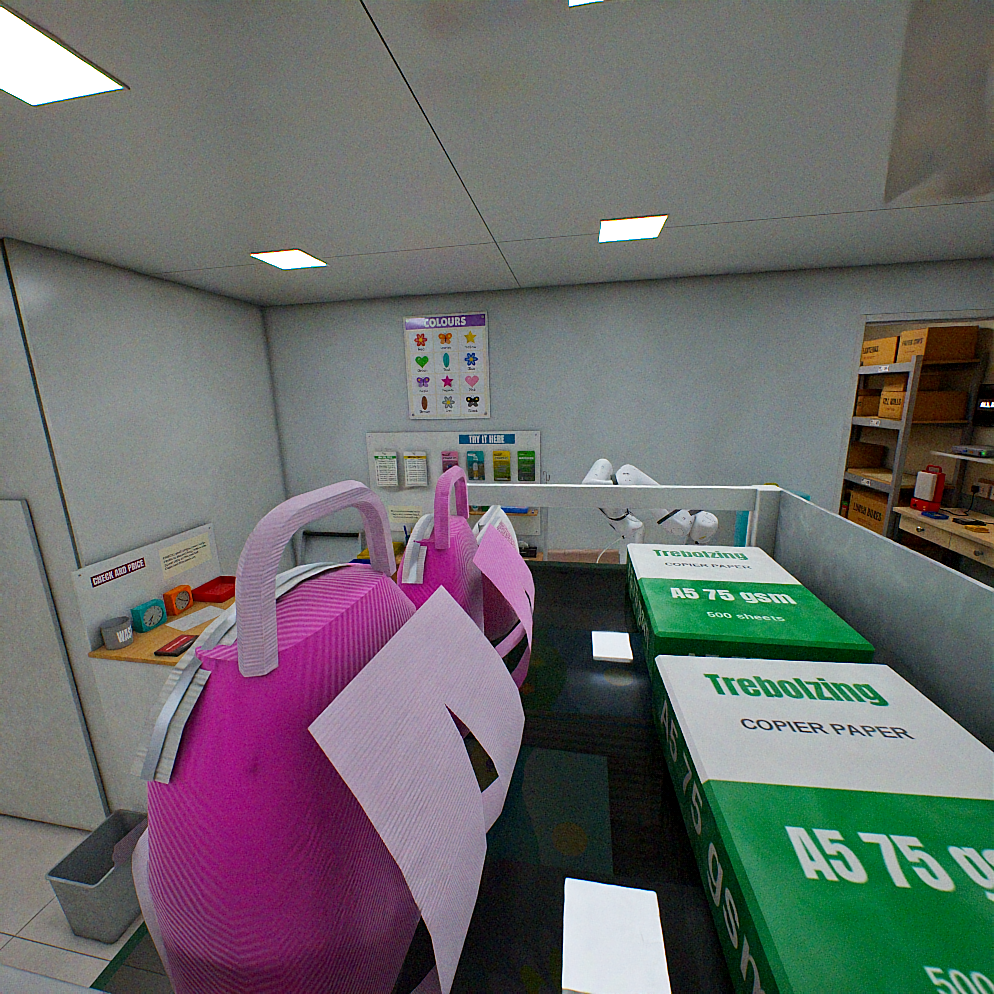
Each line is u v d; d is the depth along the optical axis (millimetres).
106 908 1422
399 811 117
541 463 2325
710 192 1160
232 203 1150
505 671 196
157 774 113
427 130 859
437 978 142
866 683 272
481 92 754
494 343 2234
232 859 113
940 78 742
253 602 117
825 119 852
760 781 206
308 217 1254
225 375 2161
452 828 129
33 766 1813
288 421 2528
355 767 114
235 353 2222
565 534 2385
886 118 852
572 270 1870
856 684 271
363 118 816
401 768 124
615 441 2234
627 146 933
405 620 183
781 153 974
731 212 1295
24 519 1527
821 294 1942
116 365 1648
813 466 2098
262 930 118
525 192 1135
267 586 120
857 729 235
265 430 2445
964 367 3068
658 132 884
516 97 770
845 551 415
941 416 3044
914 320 1926
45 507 1527
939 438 3289
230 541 2208
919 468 3481
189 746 116
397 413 2404
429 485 2447
